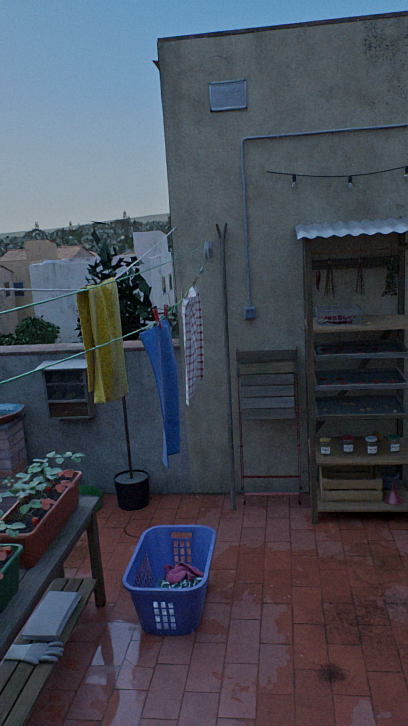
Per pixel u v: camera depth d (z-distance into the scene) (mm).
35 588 2165
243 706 2283
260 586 3029
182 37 3477
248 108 3524
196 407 4001
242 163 3580
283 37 3411
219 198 3664
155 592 2599
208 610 2867
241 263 3741
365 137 3482
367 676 2393
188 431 4050
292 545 3392
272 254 3704
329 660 2492
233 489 3828
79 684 2450
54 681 2476
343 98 3448
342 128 3486
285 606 2860
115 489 3993
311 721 2195
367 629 2663
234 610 2855
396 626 2671
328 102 3463
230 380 3777
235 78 3494
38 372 4085
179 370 3959
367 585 2980
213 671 2473
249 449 4024
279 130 3531
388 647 2544
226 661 2525
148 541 3104
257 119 3532
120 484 3900
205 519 3760
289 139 3535
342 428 3912
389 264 3596
